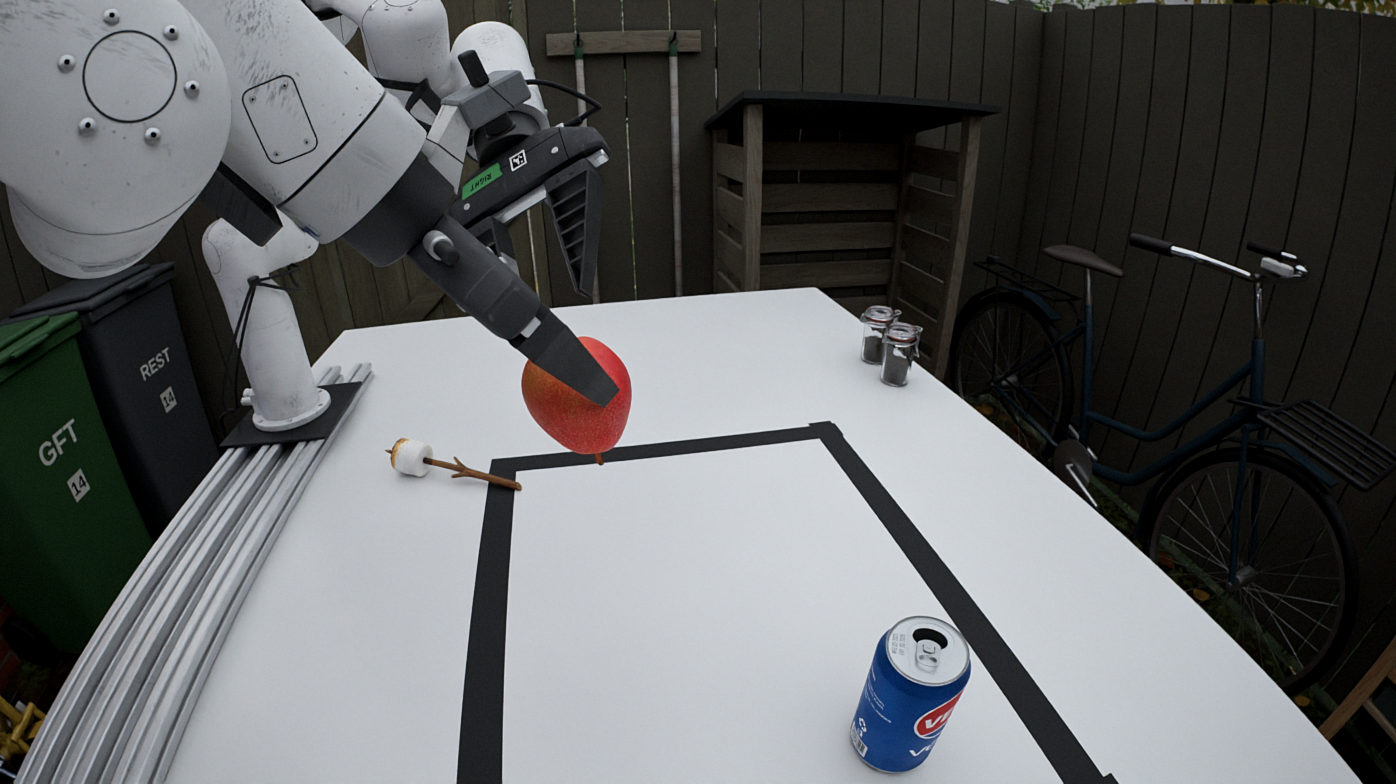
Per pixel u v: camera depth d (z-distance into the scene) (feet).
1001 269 7.617
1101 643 1.401
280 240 2.266
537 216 6.246
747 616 1.645
